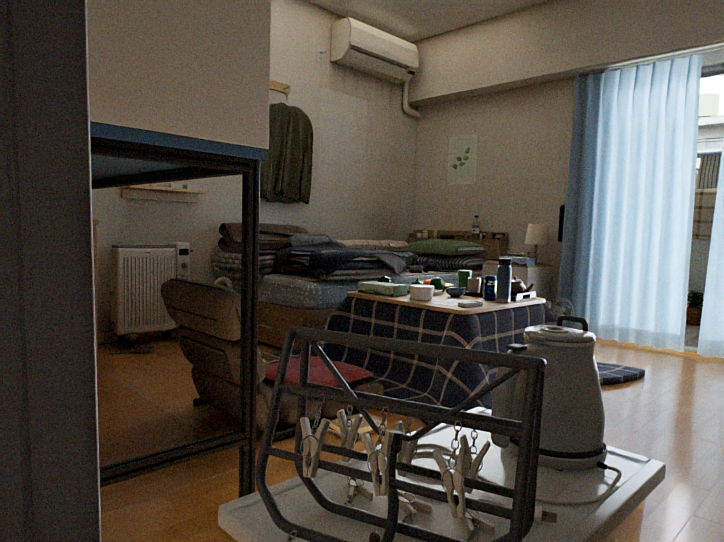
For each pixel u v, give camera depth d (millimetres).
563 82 3885
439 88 4469
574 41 3637
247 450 1266
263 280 3149
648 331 3401
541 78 3888
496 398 763
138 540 1170
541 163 4031
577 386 774
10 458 133
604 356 3148
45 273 129
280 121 3743
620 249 3520
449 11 3995
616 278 3533
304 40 3910
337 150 4228
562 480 749
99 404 2036
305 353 660
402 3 3882
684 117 3189
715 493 1475
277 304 3071
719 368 2941
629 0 3376
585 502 681
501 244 4197
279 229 3655
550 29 3756
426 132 4811
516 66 3955
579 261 3663
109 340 3097
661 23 3250
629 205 3410
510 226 4239
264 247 3205
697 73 3157
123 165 1437
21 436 133
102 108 959
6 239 127
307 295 2887
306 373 662
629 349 3372
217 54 1109
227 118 1137
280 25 3752
